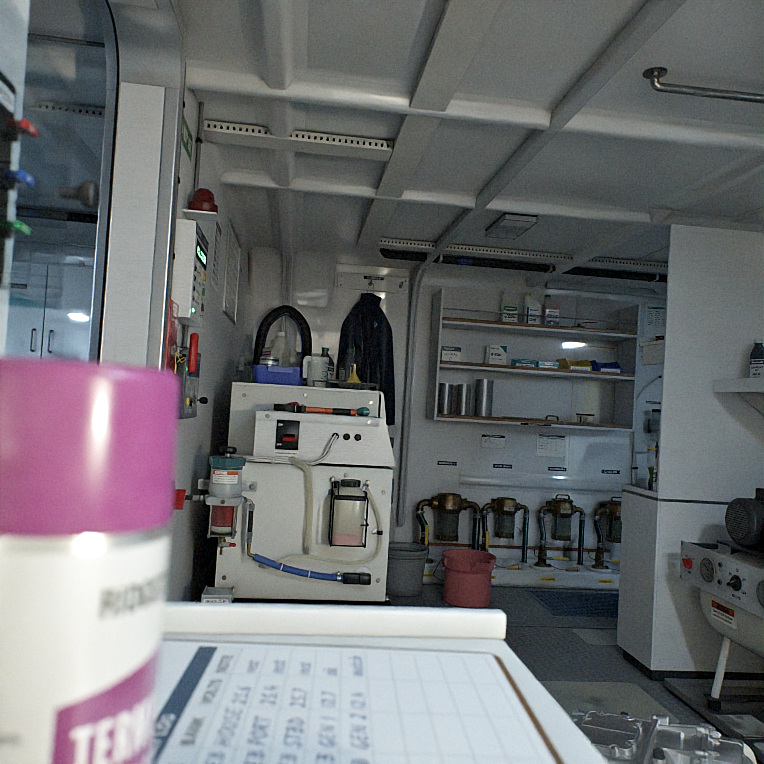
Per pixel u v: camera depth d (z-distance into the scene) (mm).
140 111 1640
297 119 2192
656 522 2829
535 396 4567
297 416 2431
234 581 2392
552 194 2788
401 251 3970
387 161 2487
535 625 3432
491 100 1976
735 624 2399
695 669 2830
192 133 2058
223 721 399
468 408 4376
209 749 367
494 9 1474
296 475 2427
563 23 1578
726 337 2882
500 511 4346
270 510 2413
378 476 2464
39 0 1625
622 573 3087
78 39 1775
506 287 4555
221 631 554
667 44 1642
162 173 1643
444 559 3711
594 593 4128
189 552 2565
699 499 2850
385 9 1564
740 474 2876
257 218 3439
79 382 195
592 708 2503
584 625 3493
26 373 192
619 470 4626
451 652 533
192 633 553
